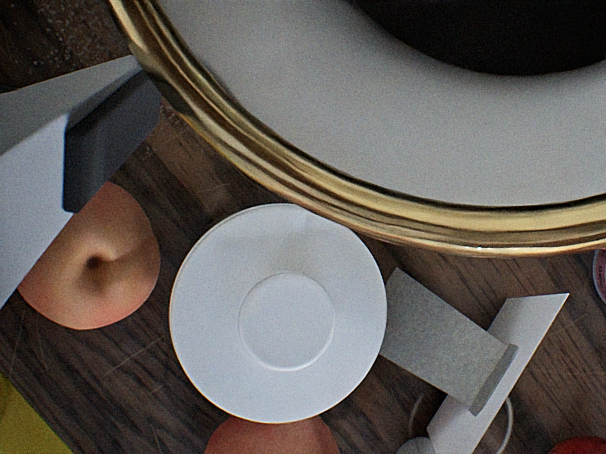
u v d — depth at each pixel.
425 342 0.462
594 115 0.103
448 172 0.100
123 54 0.457
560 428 0.559
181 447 0.470
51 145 0.079
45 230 0.081
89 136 0.085
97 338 0.453
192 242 0.463
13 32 0.435
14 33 0.435
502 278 0.542
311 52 0.108
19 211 0.073
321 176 0.094
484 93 0.114
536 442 0.553
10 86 0.435
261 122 0.096
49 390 0.443
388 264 0.514
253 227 0.394
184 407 0.470
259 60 0.103
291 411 0.401
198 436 0.473
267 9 0.107
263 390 0.395
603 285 0.554
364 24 0.126
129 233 0.396
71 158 0.083
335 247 0.408
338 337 0.407
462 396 0.422
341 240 0.409
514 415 0.546
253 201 0.484
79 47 0.448
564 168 0.098
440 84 0.115
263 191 0.486
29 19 0.438
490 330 0.525
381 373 0.513
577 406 0.564
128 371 0.459
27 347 0.439
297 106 0.102
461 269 0.532
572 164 0.098
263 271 0.393
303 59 0.107
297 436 0.427
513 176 0.099
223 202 0.478
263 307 0.381
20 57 0.437
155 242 0.420
